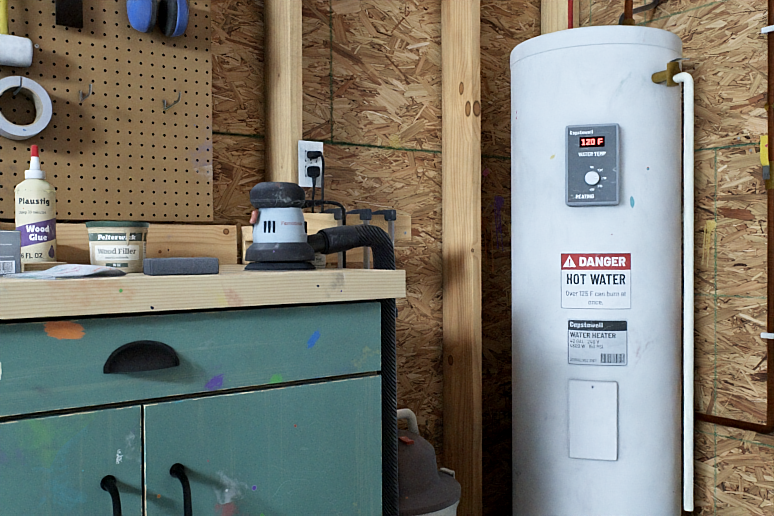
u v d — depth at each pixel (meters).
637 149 1.918
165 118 1.707
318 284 1.182
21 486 0.959
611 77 1.910
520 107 2.068
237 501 1.131
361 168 2.214
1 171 1.515
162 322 1.062
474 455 2.293
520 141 2.070
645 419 1.935
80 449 1.000
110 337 1.021
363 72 2.214
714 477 2.184
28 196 1.361
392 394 1.437
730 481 2.145
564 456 1.965
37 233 1.366
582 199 1.900
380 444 1.281
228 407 1.121
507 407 2.568
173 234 1.724
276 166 1.978
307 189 2.110
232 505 1.126
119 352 1.024
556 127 1.962
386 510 1.427
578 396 1.934
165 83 1.707
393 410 1.438
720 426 2.167
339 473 1.234
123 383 1.032
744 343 2.106
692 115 1.828
